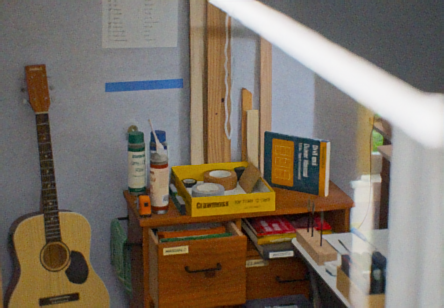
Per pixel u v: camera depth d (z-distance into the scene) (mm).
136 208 3973
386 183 4387
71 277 4081
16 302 4009
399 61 449
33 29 4022
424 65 432
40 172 4014
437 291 2081
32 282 4028
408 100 434
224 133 4242
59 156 4180
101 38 4095
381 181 4435
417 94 425
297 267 4085
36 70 4023
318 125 4417
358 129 4467
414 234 2187
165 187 3901
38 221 4025
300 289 4114
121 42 4117
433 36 442
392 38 467
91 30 4077
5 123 4092
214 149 4248
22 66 4049
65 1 4023
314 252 3522
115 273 4372
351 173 4515
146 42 4142
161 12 4124
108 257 4346
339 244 3666
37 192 4198
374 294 3139
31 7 3998
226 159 4270
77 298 4086
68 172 4207
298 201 4057
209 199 3892
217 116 4218
